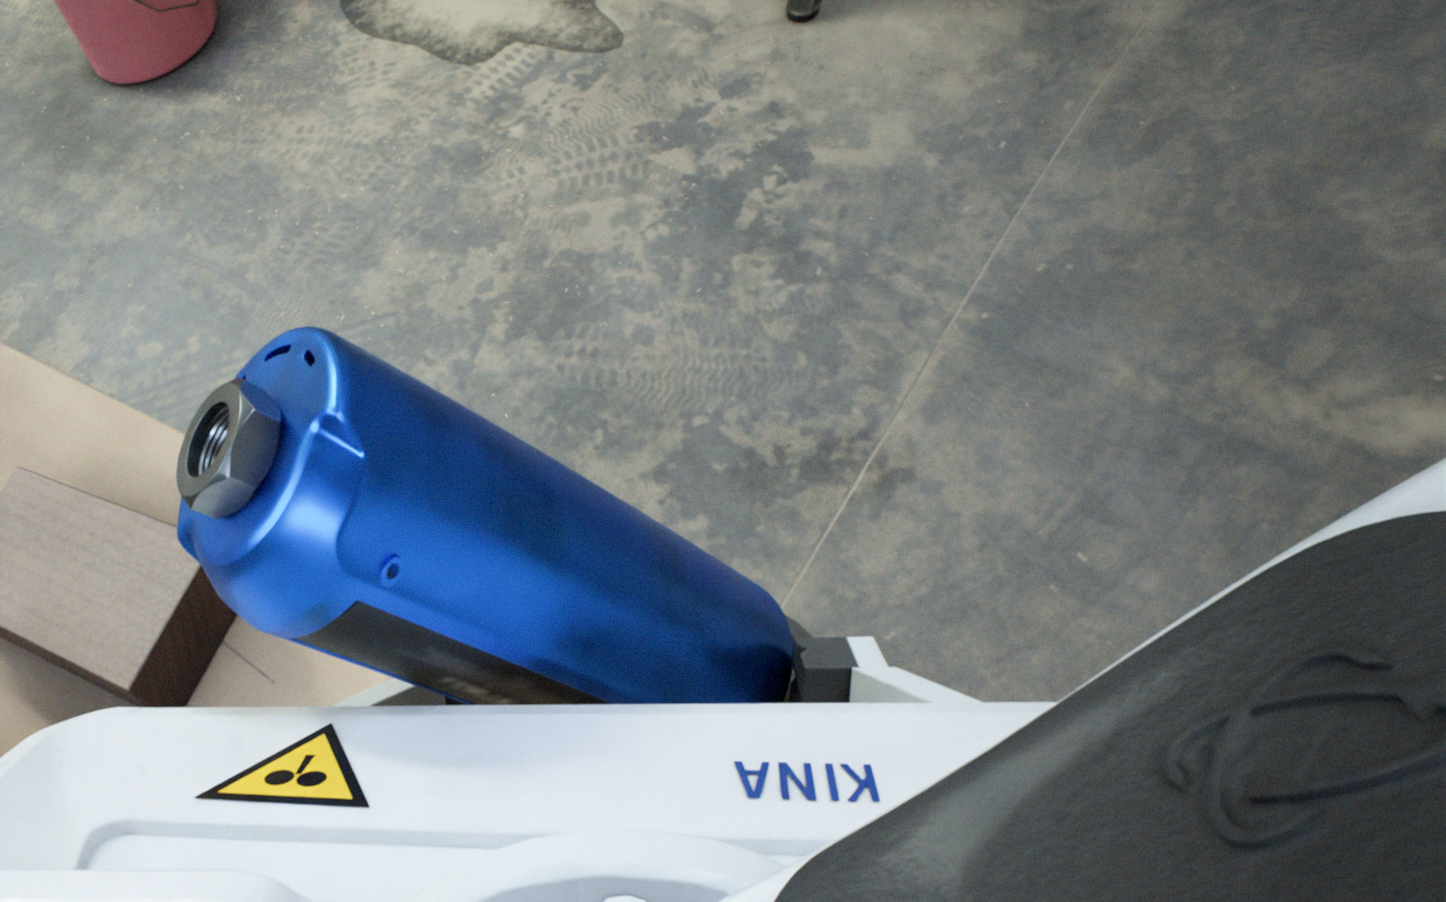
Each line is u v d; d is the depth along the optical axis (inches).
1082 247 46.34
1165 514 41.43
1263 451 40.94
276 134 66.16
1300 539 39.45
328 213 62.21
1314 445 40.40
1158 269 44.83
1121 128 47.63
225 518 5.70
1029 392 45.02
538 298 55.30
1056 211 47.34
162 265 65.24
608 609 6.21
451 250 58.25
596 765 5.29
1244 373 42.18
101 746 6.43
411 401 5.38
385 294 58.67
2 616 14.38
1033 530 43.09
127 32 68.12
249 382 5.56
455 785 5.35
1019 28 51.27
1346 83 44.92
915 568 44.34
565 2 62.23
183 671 14.26
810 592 45.59
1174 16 48.66
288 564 5.33
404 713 6.20
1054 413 44.34
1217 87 46.75
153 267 65.44
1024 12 51.48
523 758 5.48
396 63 65.00
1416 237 41.85
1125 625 40.62
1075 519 42.62
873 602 44.51
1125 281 45.15
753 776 4.94
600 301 54.00
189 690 14.60
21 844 5.31
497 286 56.41
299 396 5.35
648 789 5.00
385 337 57.64
